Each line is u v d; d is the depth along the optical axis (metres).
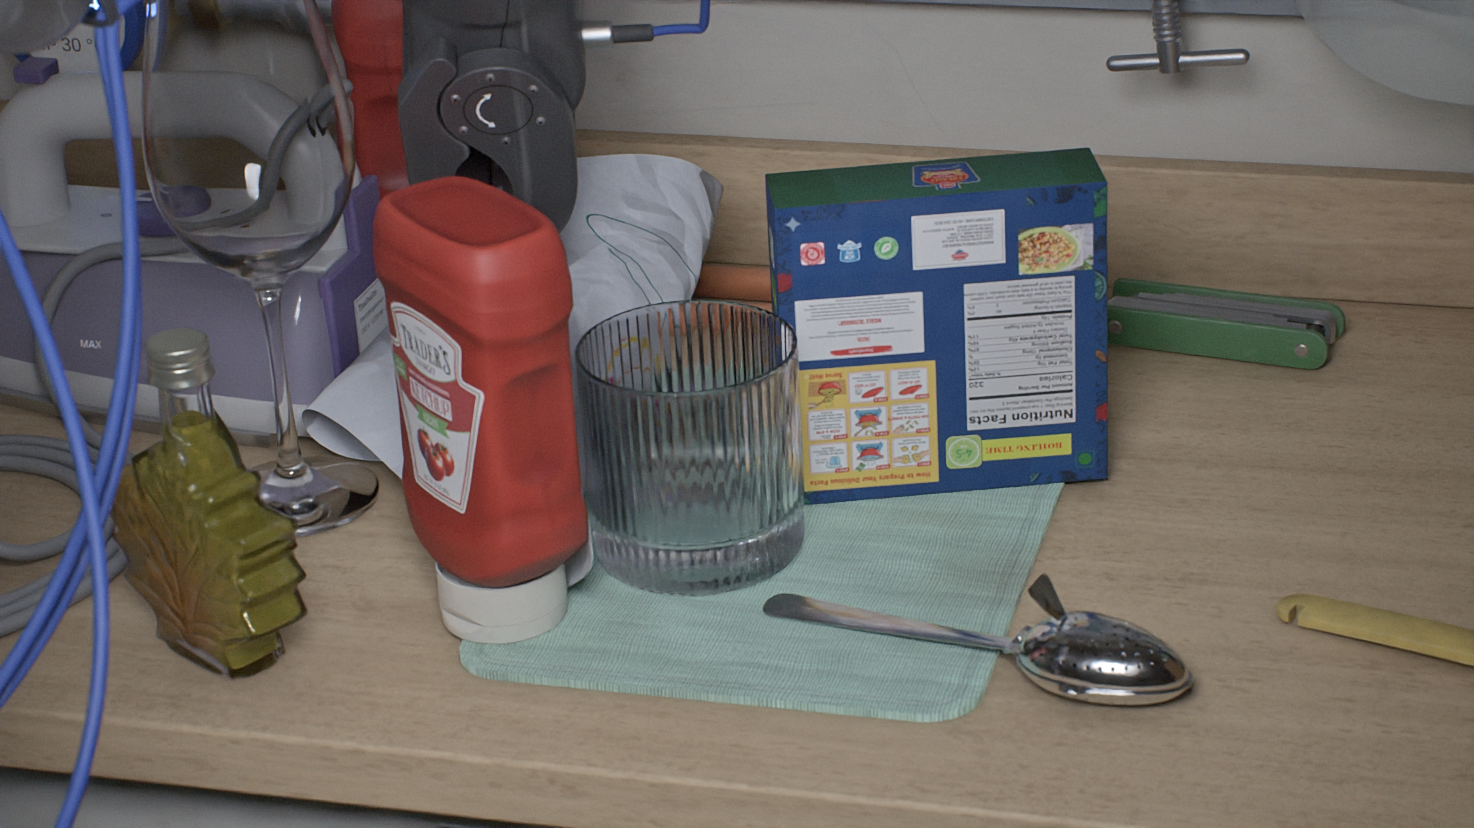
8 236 0.874
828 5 1.434
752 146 1.458
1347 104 1.389
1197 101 1.407
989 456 1.252
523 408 1.117
